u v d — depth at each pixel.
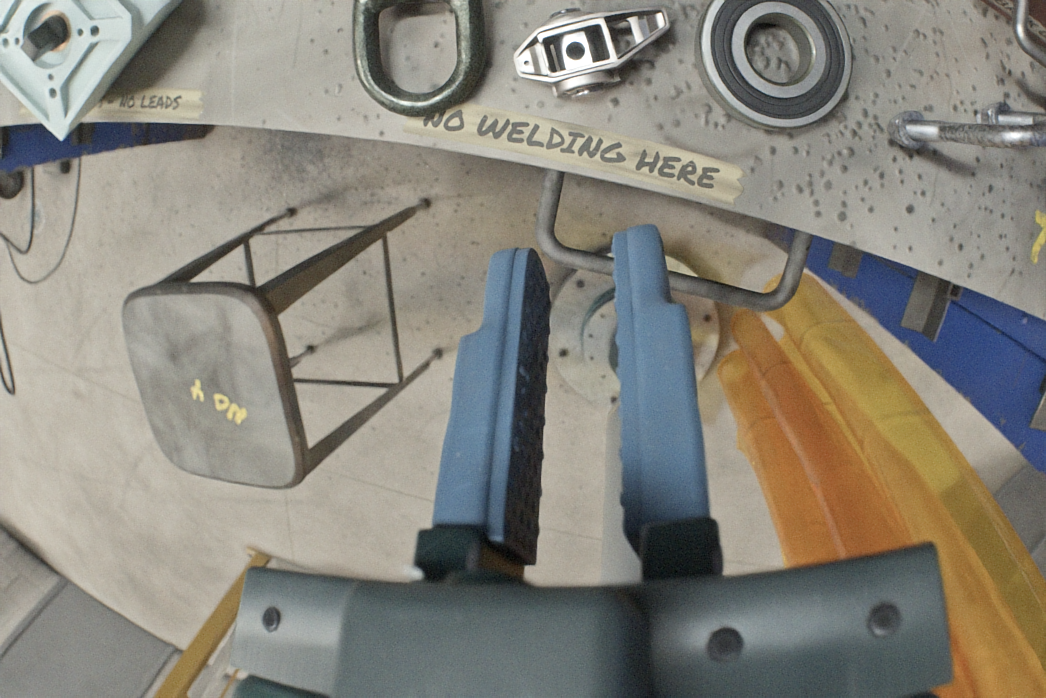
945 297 0.456
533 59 0.209
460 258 1.213
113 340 1.446
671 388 0.095
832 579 0.057
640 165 0.240
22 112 0.259
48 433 1.709
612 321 1.108
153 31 0.230
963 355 0.416
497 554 0.092
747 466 1.323
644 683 0.052
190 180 1.214
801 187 0.234
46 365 1.557
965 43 0.191
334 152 1.153
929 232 0.231
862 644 0.051
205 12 0.230
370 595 0.052
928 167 0.219
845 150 0.224
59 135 0.216
